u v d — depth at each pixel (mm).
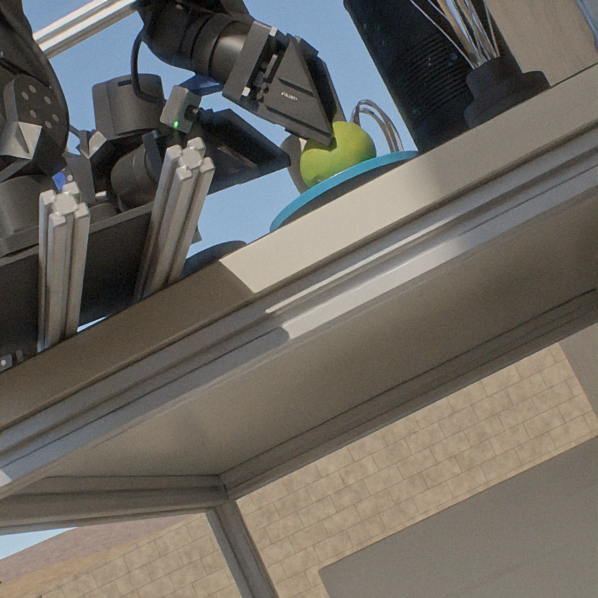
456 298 1207
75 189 673
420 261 835
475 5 1044
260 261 845
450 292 1162
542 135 819
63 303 806
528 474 1093
